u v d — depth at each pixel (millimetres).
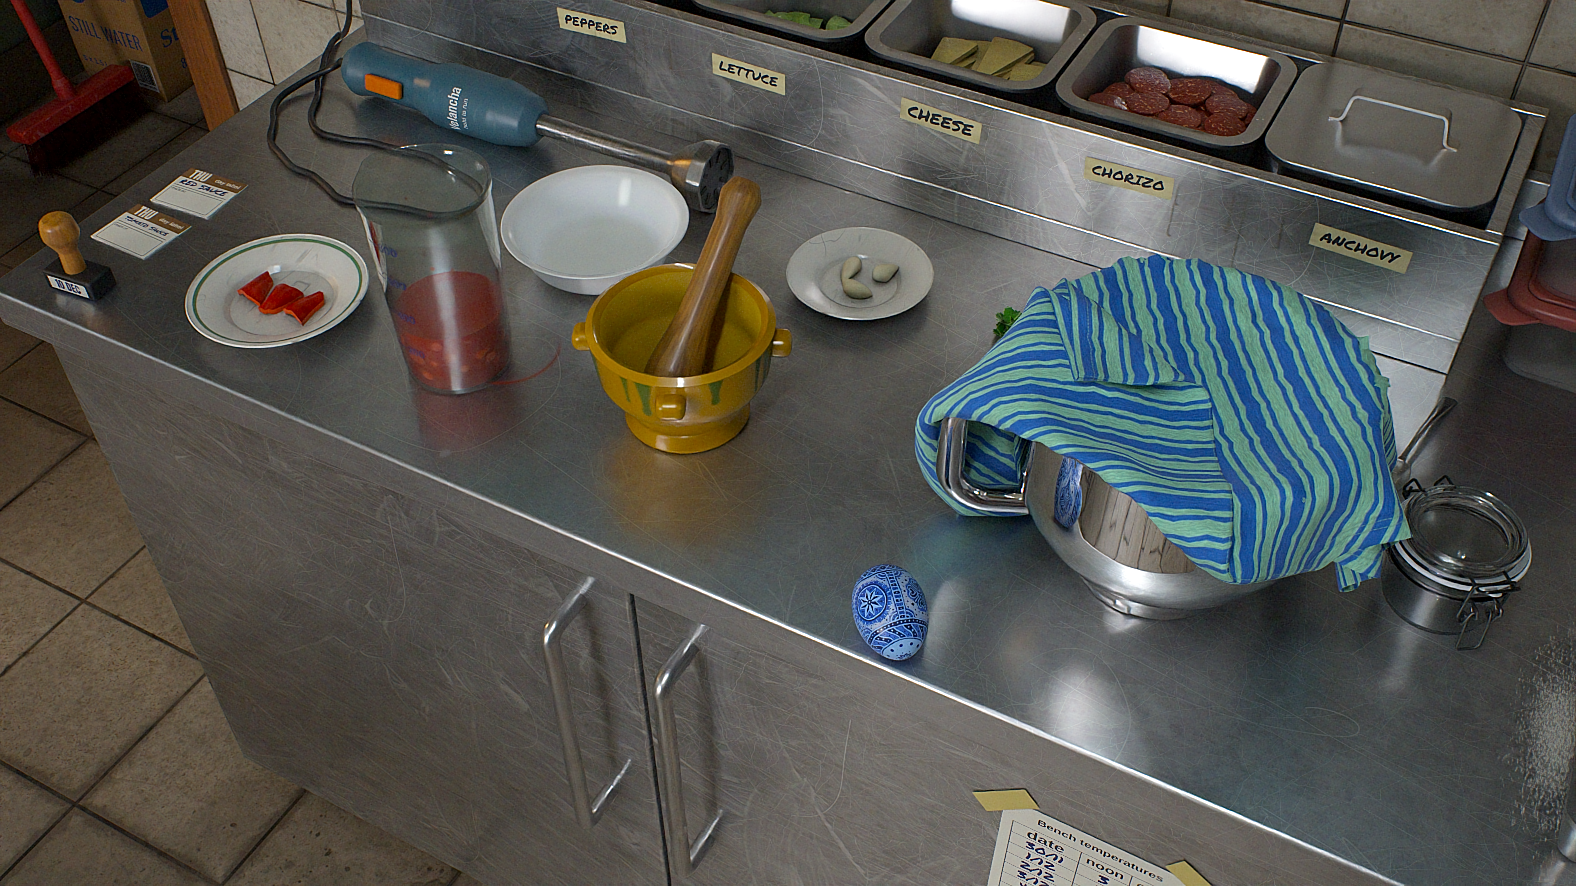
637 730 1330
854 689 1067
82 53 3202
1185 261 1046
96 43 3157
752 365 1115
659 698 1171
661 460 1172
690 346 1154
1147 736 992
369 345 1270
